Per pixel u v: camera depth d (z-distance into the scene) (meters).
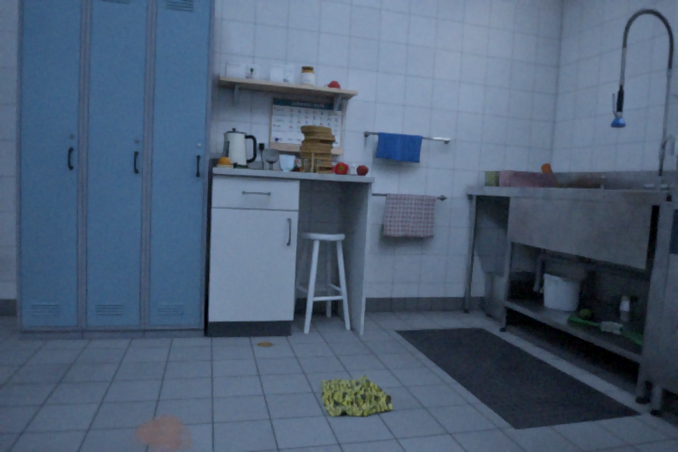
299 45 2.956
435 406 1.858
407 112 3.180
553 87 3.447
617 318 2.576
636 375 2.281
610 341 2.152
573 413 1.832
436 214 3.307
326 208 3.104
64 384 1.854
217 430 1.587
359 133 3.110
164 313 2.457
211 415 1.688
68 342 2.322
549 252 3.492
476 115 3.311
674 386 1.729
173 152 2.393
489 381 2.126
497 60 3.311
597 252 2.176
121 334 2.424
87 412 1.646
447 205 3.322
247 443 1.518
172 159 2.395
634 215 1.984
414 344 2.600
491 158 3.373
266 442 1.531
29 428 1.511
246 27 2.865
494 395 1.977
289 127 2.977
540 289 3.047
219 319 2.481
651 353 1.831
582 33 3.215
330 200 3.105
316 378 2.073
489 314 3.253
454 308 3.411
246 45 2.876
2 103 2.574
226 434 1.565
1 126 2.584
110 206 2.343
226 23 2.833
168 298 2.457
